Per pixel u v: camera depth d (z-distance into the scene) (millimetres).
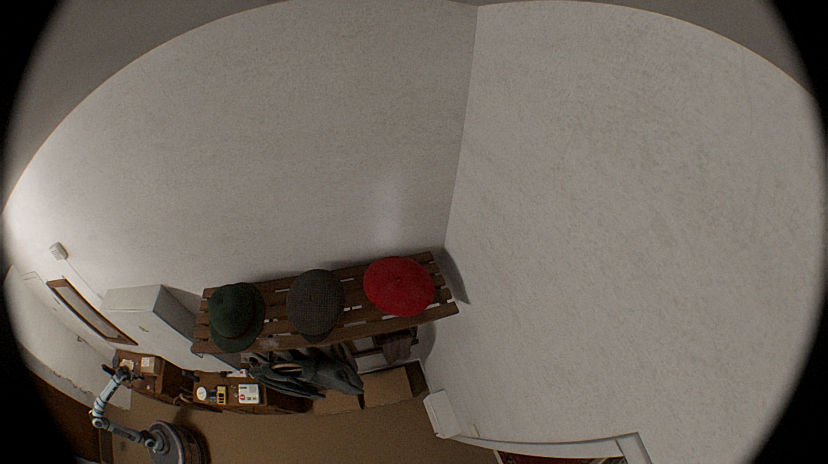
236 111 412
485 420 749
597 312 295
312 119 497
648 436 131
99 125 202
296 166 558
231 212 563
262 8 290
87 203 262
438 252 977
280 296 726
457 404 1103
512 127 444
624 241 246
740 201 77
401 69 485
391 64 471
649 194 200
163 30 158
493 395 673
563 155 335
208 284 693
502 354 605
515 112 423
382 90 507
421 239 890
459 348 955
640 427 155
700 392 83
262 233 647
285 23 334
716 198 108
